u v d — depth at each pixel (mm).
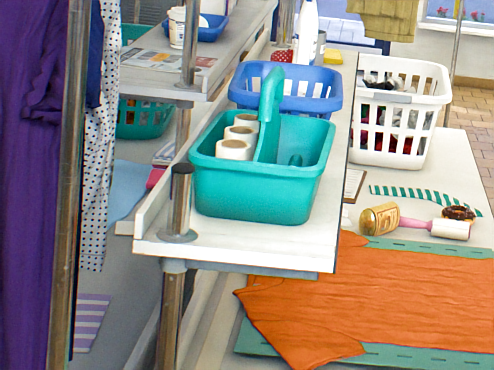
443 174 3209
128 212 2531
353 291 2179
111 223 2446
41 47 1363
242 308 2096
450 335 2030
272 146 1607
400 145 3171
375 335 1990
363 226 2555
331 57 2656
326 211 1534
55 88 1367
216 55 2570
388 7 4089
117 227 2423
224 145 1491
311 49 2312
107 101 1538
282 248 1369
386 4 4090
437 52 8652
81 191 1498
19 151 1387
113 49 1518
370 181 3044
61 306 1365
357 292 2178
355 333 1992
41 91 1366
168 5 7650
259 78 2372
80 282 2121
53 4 1354
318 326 1999
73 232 1353
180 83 2197
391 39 4152
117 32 1508
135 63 2341
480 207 2933
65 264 1354
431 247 2511
